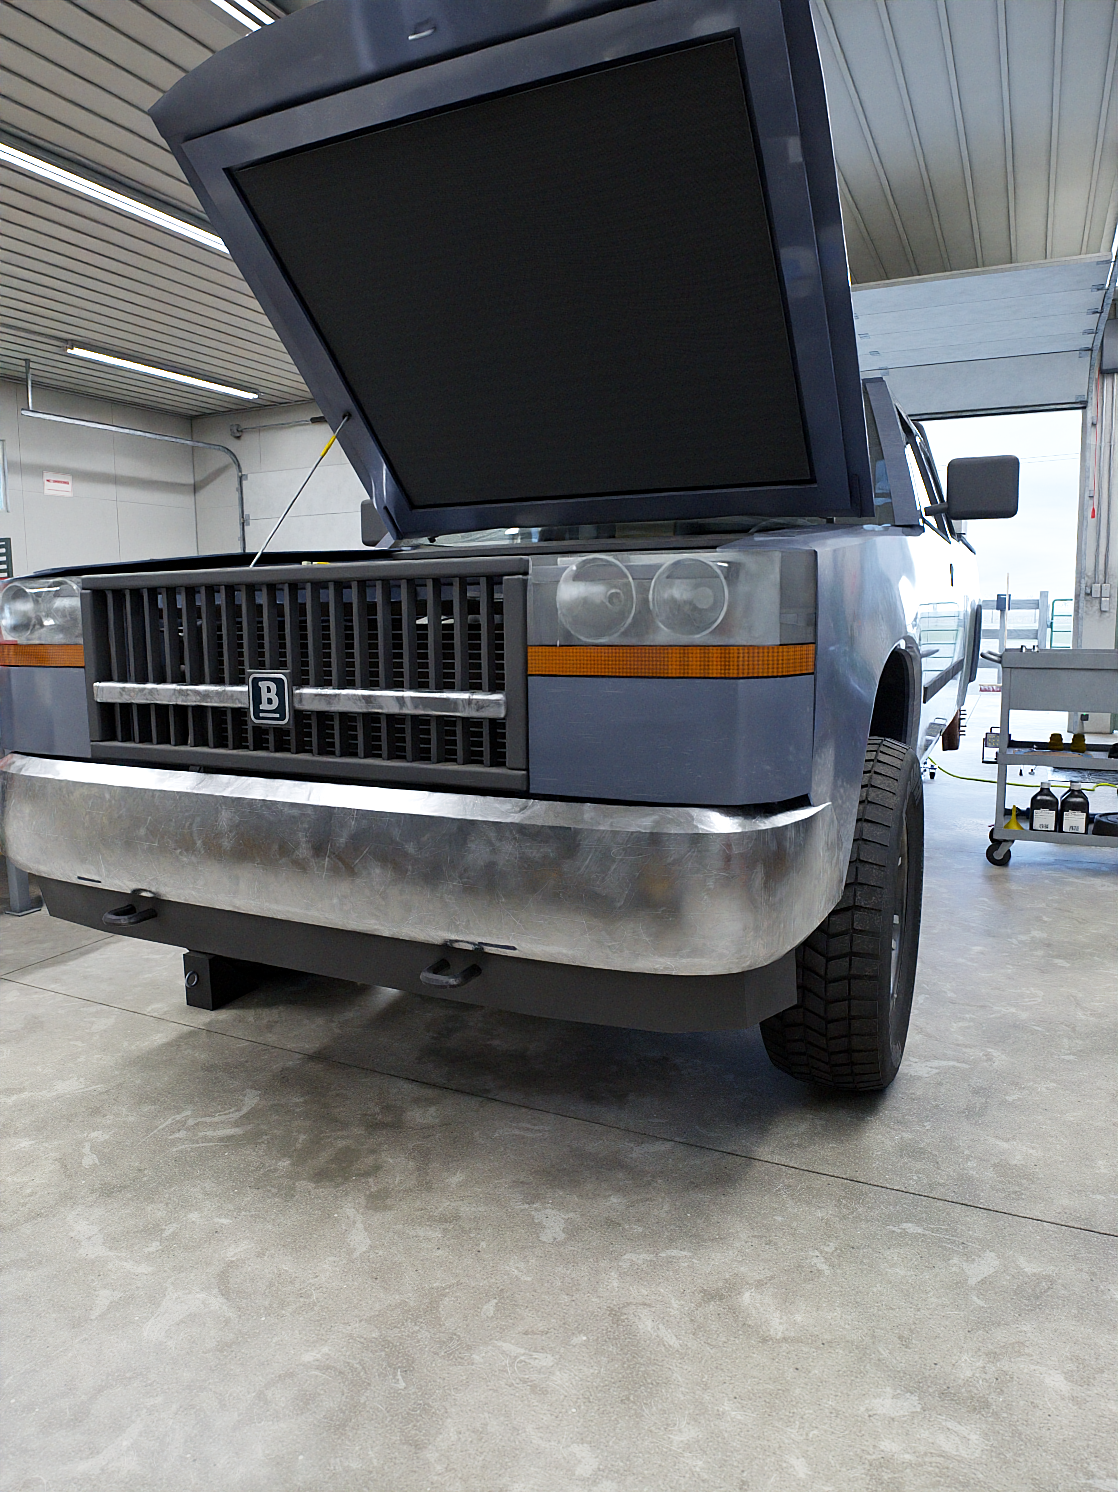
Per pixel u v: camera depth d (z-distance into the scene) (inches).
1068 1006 103.13
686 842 54.73
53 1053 94.71
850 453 100.10
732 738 54.95
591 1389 52.74
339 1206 69.90
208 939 73.69
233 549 478.10
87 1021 102.38
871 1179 72.36
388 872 61.96
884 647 72.02
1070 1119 80.08
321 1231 66.98
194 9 153.76
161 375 381.98
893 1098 84.49
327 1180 73.20
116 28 158.00
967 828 188.01
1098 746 166.03
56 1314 58.44
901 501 108.33
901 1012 89.51
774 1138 78.44
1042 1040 95.12
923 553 105.59
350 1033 99.38
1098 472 315.25
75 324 323.28
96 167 207.47
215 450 475.55
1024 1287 59.98
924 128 196.84
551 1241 65.77
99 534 435.47
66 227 240.38
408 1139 79.02
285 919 67.81
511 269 94.61
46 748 79.30
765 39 71.73
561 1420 50.63
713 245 86.72
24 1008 105.75
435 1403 51.84
